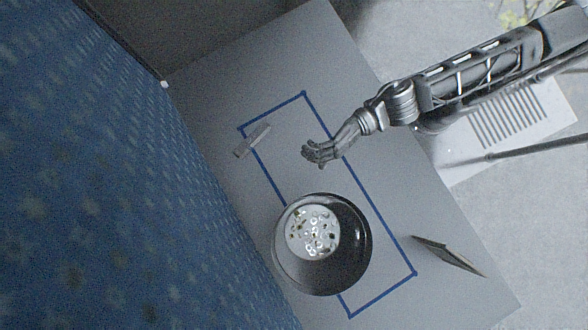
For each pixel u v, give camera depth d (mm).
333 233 1031
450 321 1025
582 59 1098
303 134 1064
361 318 1010
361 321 1009
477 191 1876
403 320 1016
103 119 440
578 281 1852
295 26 1104
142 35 878
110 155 398
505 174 1897
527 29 543
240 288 602
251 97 1067
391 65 1931
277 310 792
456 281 1040
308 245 1022
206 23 985
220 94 1062
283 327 751
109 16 760
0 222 199
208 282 468
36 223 226
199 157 954
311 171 1052
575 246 1873
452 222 1060
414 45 1954
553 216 1886
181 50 1038
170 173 591
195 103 1054
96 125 408
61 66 408
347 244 947
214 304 443
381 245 1038
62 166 292
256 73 1077
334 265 923
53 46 419
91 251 264
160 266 360
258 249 1015
